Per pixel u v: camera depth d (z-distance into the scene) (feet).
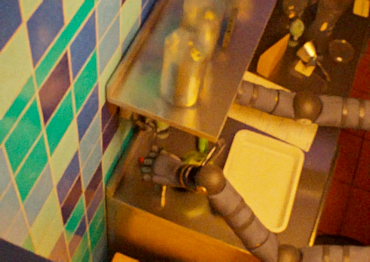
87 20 3.437
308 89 6.553
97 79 4.045
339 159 9.639
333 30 7.100
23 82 2.890
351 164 9.610
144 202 5.593
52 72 3.210
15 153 3.114
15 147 3.085
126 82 4.451
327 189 6.195
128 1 4.071
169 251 6.067
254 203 5.700
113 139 5.106
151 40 4.705
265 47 6.827
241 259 5.571
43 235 4.125
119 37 4.181
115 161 5.487
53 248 4.495
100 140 4.702
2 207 3.202
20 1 2.545
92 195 5.100
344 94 6.570
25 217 3.626
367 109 5.417
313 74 6.681
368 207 9.201
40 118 3.284
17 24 2.599
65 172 4.104
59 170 3.956
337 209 9.127
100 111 4.403
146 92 4.419
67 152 3.985
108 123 4.751
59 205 4.247
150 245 6.130
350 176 9.481
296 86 6.558
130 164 5.801
